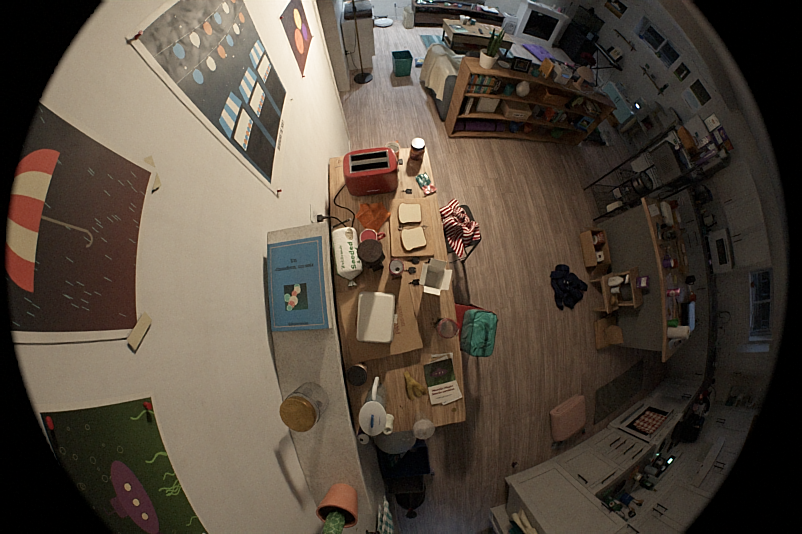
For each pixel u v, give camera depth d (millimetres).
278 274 467
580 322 1922
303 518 301
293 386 446
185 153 228
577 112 1653
